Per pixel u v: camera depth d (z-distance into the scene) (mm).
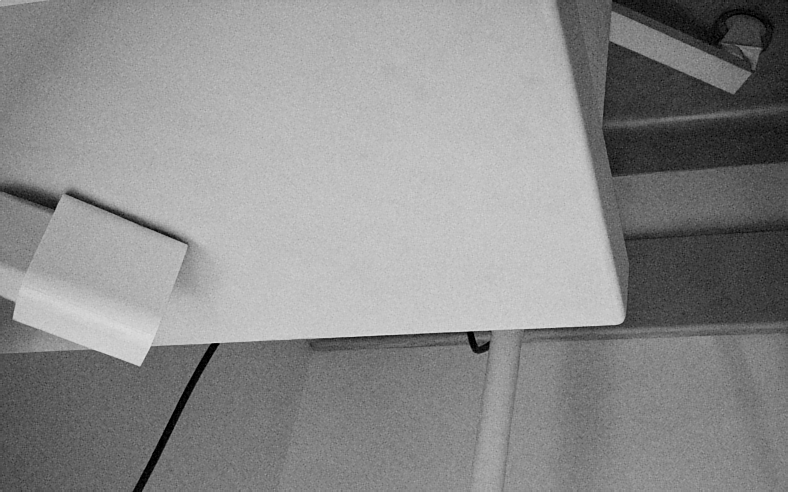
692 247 1232
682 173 1335
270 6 223
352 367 1309
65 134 272
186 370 1037
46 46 243
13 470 785
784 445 1079
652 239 1257
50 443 829
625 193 1344
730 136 1344
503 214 280
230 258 317
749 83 1304
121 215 304
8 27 238
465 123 250
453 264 305
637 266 1240
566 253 292
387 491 1189
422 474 1189
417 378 1269
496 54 228
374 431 1243
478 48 227
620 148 1389
